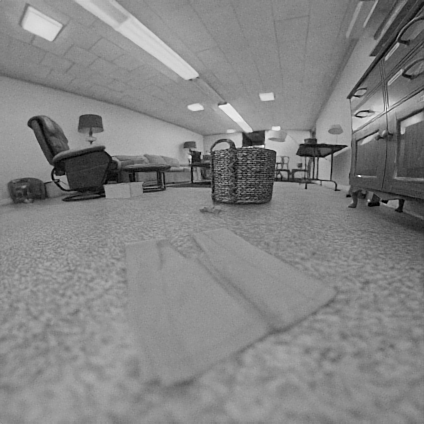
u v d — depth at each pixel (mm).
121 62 1221
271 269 273
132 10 565
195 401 68
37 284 192
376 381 62
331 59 1106
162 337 130
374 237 387
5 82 863
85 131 1952
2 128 1052
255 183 881
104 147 1215
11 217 665
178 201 1063
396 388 51
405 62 203
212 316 173
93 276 246
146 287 218
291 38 900
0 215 720
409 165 309
